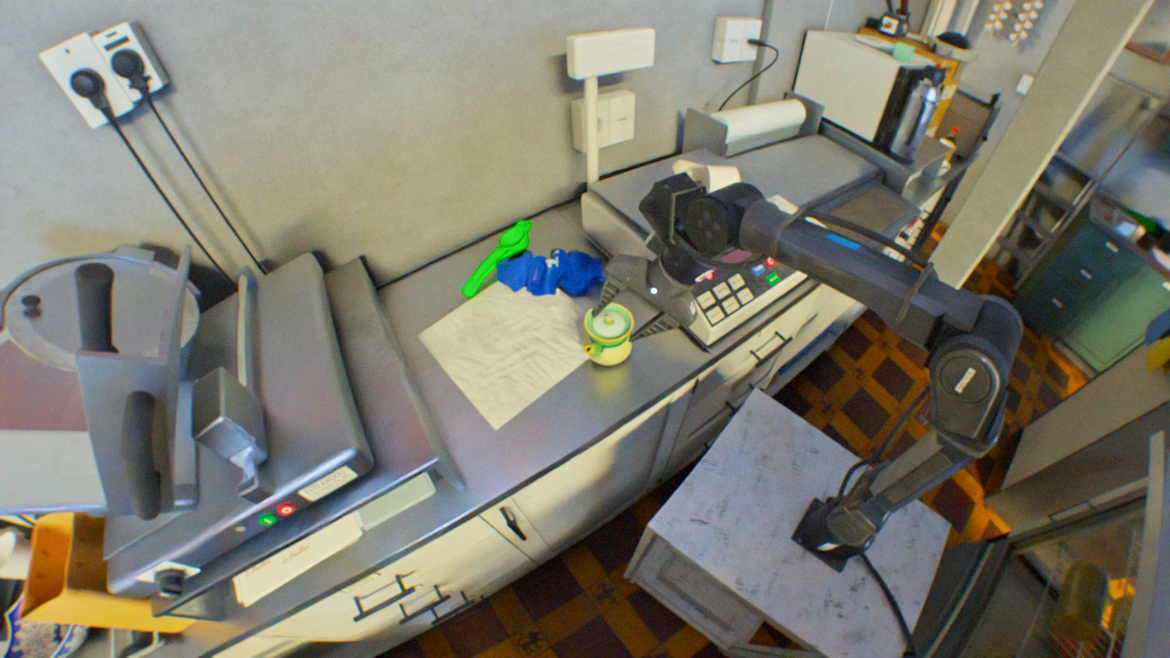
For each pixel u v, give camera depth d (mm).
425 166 731
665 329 605
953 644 650
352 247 743
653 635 1123
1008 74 1629
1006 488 1177
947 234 1421
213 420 298
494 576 975
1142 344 829
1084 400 1019
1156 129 1064
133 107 314
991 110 1163
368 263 792
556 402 660
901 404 1616
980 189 1199
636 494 1266
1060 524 622
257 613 417
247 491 315
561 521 970
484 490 568
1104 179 1406
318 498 393
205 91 390
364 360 553
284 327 494
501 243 855
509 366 702
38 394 209
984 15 1554
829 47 945
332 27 453
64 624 324
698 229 412
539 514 828
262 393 425
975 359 212
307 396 424
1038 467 1057
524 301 795
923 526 511
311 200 624
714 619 1010
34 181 280
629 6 713
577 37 574
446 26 560
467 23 577
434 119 675
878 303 284
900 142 922
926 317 250
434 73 611
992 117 1239
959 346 221
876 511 375
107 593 261
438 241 872
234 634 391
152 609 299
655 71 878
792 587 481
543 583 1237
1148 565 280
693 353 716
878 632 423
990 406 212
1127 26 534
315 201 630
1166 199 1142
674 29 812
